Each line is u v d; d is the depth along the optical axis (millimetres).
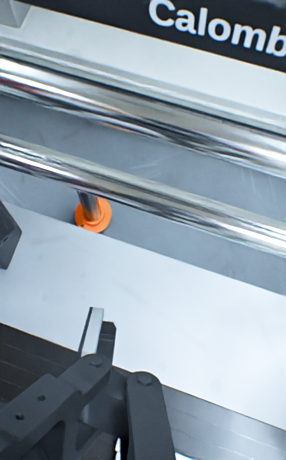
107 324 187
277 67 109
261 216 162
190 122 116
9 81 124
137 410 132
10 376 319
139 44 415
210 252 438
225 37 106
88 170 168
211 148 118
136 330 330
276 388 314
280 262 433
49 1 116
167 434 125
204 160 474
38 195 464
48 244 355
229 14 101
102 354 166
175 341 327
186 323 331
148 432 125
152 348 325
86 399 137
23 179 471
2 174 473
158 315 334
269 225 159
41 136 489
